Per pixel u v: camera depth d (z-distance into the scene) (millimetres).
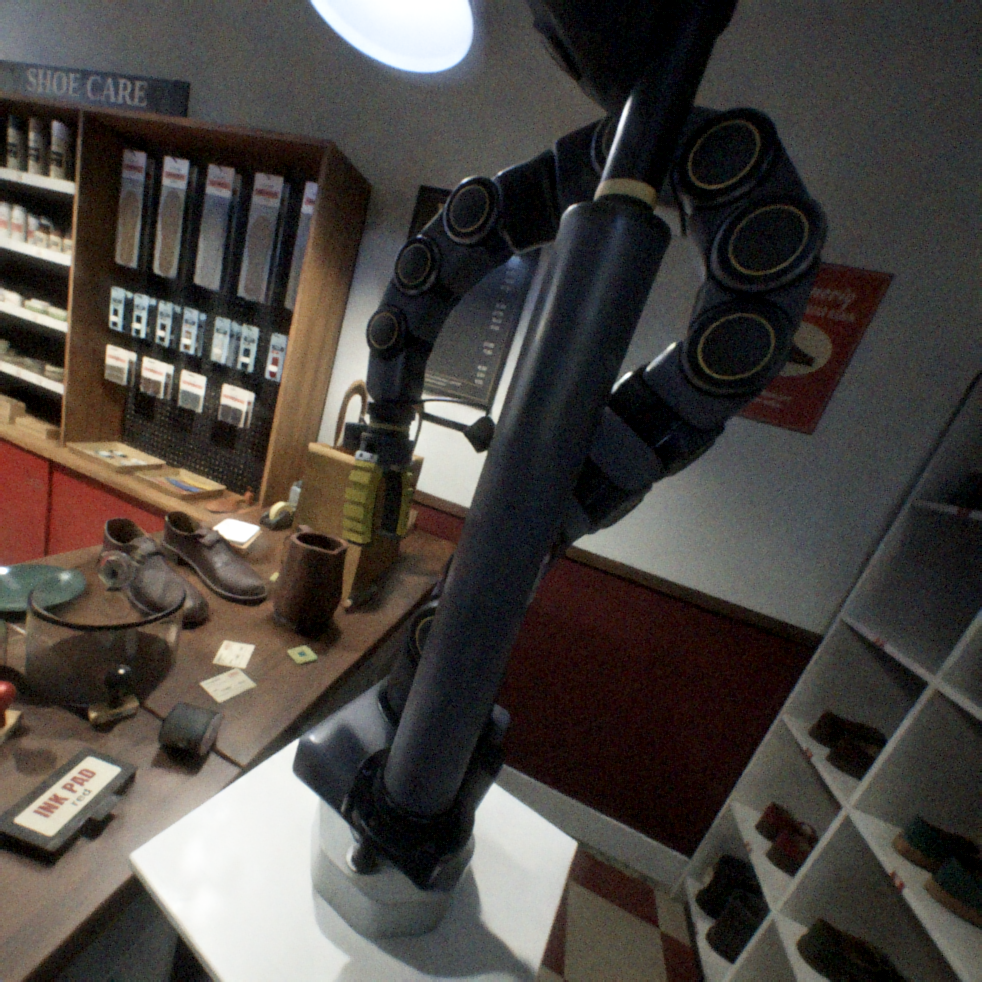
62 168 1657
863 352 1175
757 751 1390
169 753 547
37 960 351
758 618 1350
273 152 1415
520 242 333
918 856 876
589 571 1501
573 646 1562
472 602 249
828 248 1163
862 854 1009
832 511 1255
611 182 206
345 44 1471
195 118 1695
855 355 1182
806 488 1266
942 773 934
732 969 1164
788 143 1154
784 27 1119
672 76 191
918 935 999
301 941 376
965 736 910
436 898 394
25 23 1879
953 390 1131
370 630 931
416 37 903
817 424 1230
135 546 818
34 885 394
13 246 1738
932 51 1044
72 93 1533
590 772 1621
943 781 936
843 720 1244
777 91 1144
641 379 286
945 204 1079
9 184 1863
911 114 1072
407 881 400
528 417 223
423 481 1642
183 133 1473
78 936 377
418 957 388
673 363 273
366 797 303
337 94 1507
